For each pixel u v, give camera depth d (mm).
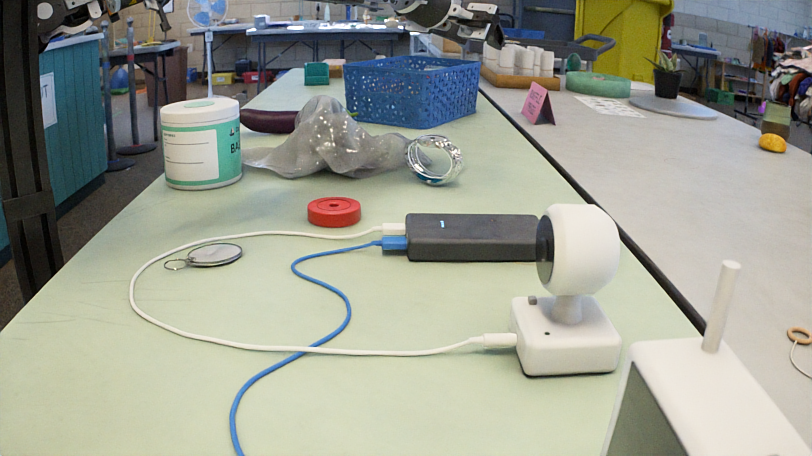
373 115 1239
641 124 1324
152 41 4035
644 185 855
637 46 5460
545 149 1033
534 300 440
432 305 506
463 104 1358
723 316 242
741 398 216
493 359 431
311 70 1734
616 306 506
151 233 638
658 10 5496
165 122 756
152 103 5809
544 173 889
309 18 7604
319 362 422
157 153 3954
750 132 1374
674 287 545
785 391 374
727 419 204
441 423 363
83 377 381
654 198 797
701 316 488
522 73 1748
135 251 591
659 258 604
